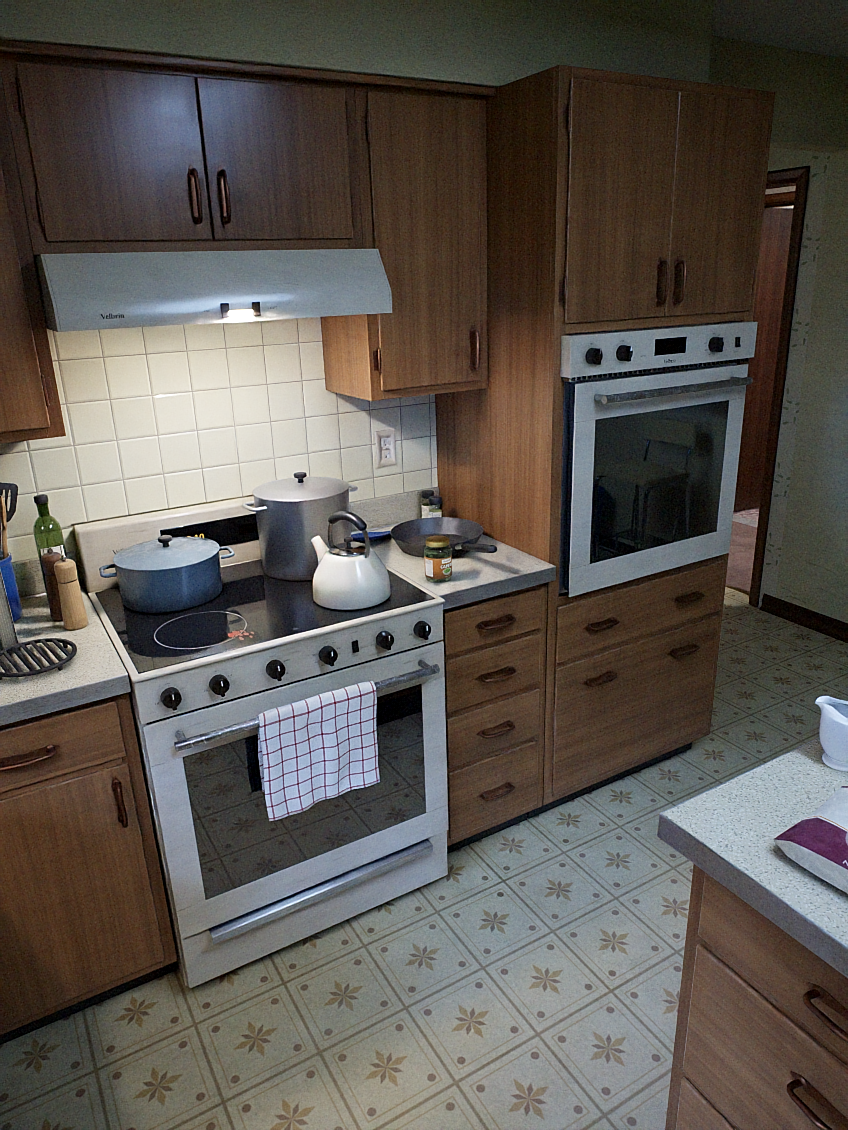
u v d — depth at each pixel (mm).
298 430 2377
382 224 2006
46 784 1684
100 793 1740
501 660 2233
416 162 2005
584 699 2455
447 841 2341
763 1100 1170
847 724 1234
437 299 2142
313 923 2096
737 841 1125
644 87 1942
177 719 1725
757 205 2243
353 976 2039
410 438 2579
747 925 1129
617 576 2336
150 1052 1851
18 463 2020
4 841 1662
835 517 3692
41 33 1513
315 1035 1881
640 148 1986
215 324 2170
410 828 2163
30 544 2088
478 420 2397
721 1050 1229
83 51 1564
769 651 3687
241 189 1813
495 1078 1765
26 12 1492
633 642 2513
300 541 2104
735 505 5755
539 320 2061
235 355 2221
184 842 1819
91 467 2112
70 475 2091
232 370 2228
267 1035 1885
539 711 2384
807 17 2571
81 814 1731
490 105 2058
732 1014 1192
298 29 1741
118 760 1751
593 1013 1913
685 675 2679
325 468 2457
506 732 2272
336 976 2040
